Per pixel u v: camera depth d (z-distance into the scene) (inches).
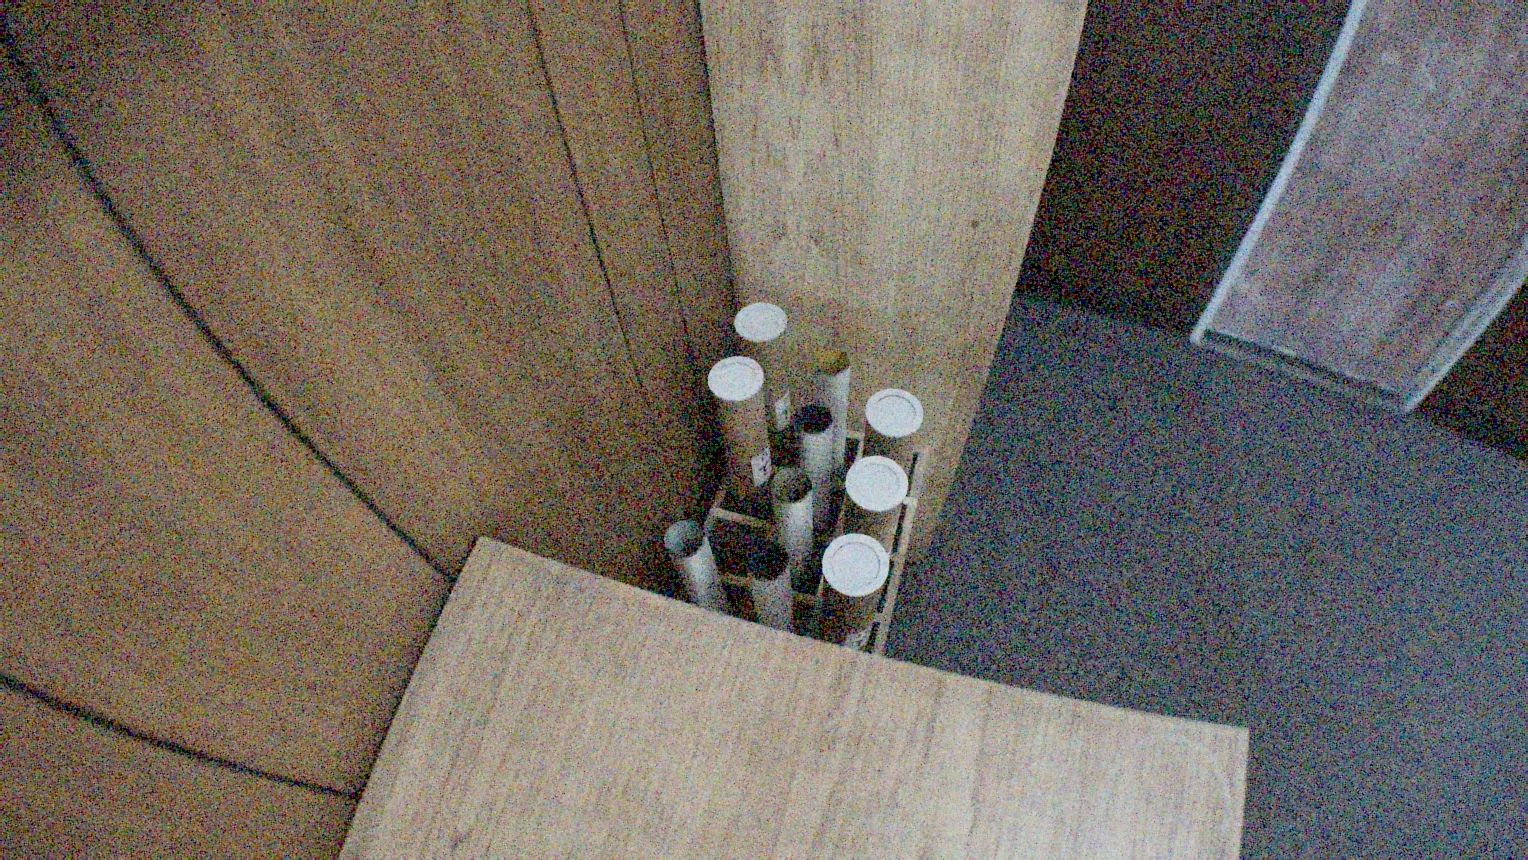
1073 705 12.70
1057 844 11.12
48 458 4.77
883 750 12.46
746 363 26.22
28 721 4.30
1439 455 53.22
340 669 11.14
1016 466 54.86
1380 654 42.33
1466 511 48.98
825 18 18.78
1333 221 46.61
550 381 17.55
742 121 23.17
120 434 5.90
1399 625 43.47
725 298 30.65
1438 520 48.81
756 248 28.61
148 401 6.30
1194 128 44.52
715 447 34.66
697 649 13.78
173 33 4.91
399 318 11.31
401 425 12.06
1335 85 36.81
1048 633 46.68
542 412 17.51
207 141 6.16
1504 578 44.00
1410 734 37.85
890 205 24.62
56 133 3.85
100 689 5.63
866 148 22.75
